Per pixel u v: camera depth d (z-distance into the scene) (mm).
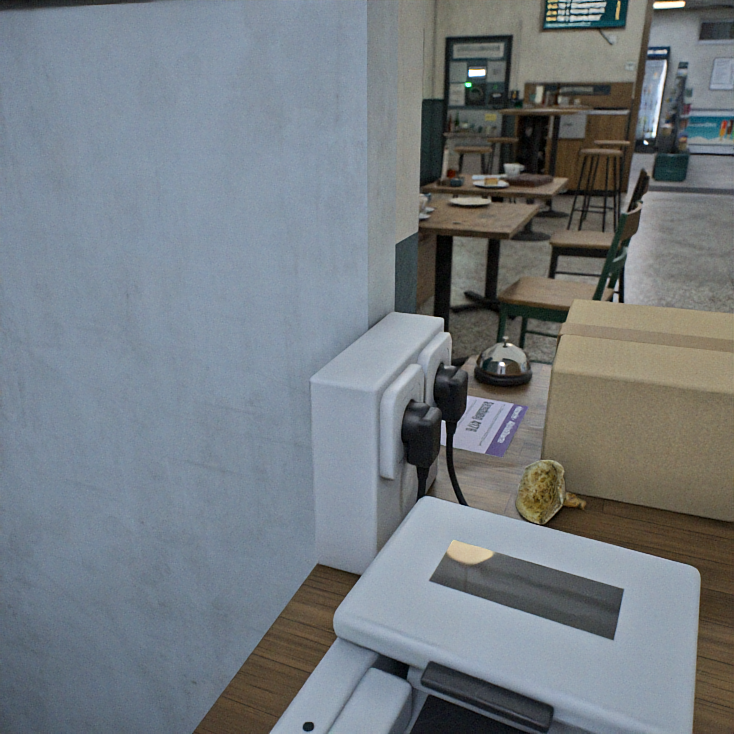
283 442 744
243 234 668
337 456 551
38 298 812
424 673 314
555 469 667
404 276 731
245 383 735
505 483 730
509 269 5011
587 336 751
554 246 3725
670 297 4321
